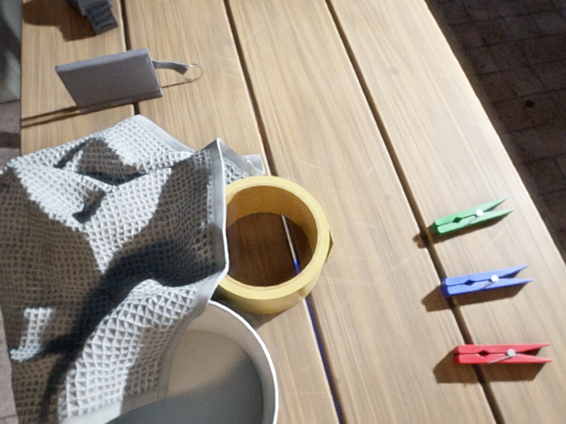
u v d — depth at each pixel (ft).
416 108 1.381
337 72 1.433
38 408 0.979
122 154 1.165
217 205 1.020
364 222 1.214
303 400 1.020
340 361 1.060
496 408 1.028
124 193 1.088
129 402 0.899
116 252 1.076
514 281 1.123
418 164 1.296
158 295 0.873
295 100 1.380
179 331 0.922
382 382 1.043
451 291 1.107
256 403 1.005
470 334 1.095
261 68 1.430
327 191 1.250
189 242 1.026
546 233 1.216
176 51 1.449
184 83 1.394
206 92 1.381
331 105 1.377
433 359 1.068
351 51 1.476
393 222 1.217
